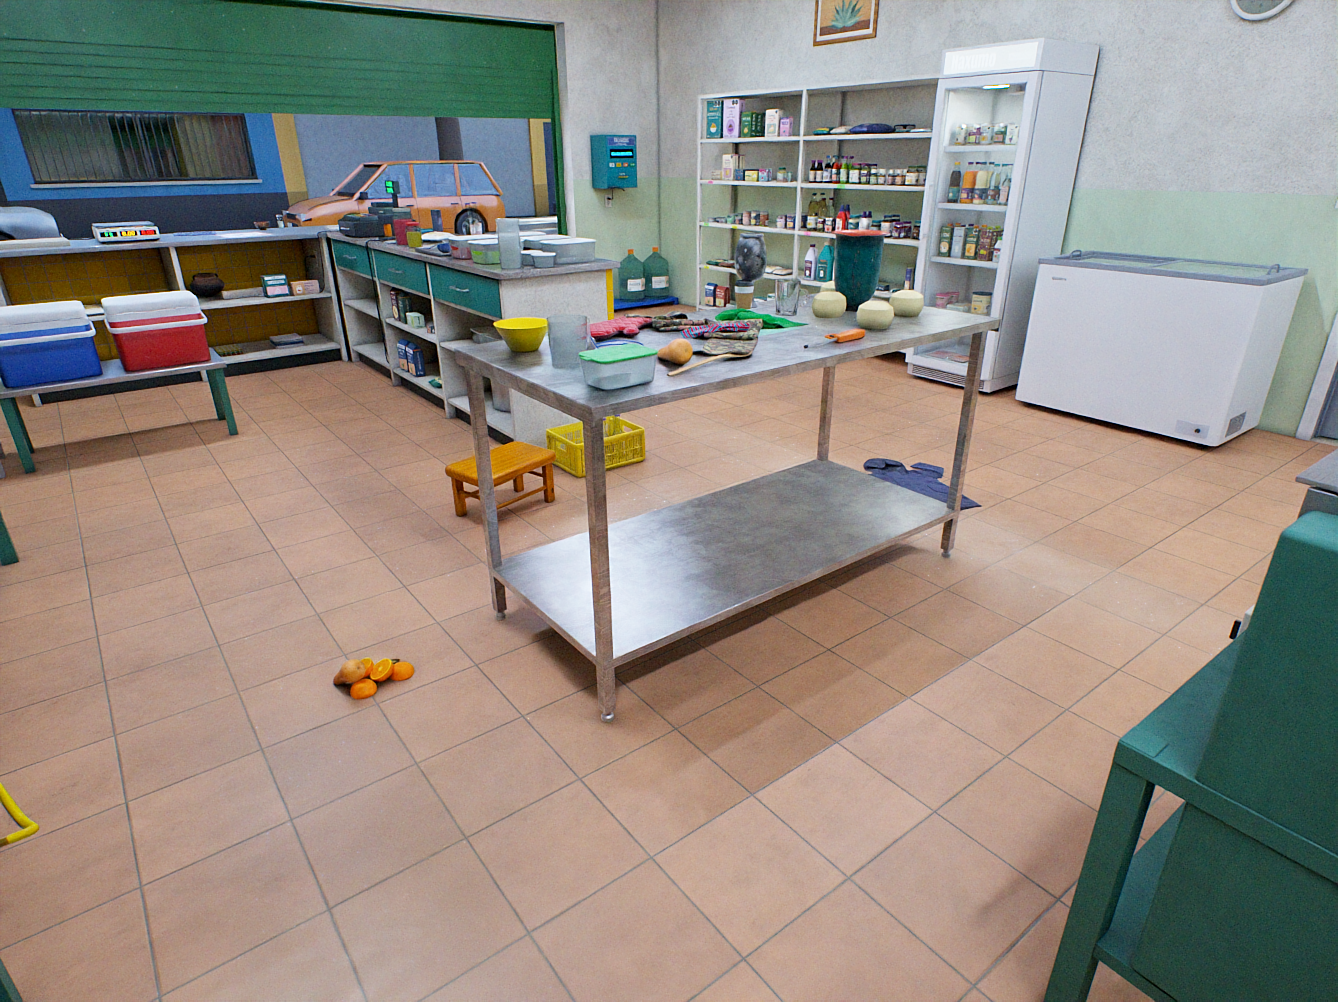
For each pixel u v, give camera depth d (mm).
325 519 3331
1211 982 1130
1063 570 2881
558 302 3804
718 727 2105
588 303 3907
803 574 2459
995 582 2804
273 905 1614
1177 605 2653
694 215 7558
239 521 3319
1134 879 1386
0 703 2220
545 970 1481
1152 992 1215
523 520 3308
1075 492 3538
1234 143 4081
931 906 1601
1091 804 1848
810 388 5133
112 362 4197
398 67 6261
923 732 2082
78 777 1952
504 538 3154
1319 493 970
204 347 4180
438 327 4380
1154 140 4363
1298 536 908
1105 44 4433
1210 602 2669
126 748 2047
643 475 3763
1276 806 999
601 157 7188
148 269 5461
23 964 1500
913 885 1647
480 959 1502
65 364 3842
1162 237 4453
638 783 1920
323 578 2865
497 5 6392
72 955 1516
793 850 1732
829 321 2579
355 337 5836
